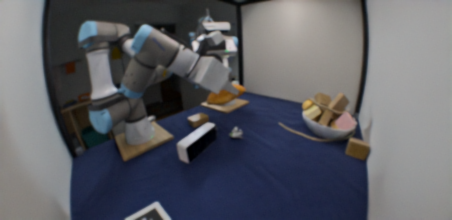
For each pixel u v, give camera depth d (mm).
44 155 157
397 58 174
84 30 217
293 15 698
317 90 763
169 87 5808
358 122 555
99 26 243
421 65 78
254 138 519
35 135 137
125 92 281
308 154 405
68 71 1205
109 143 486
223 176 355
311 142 462
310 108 532
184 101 3341
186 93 3108
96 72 281
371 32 379
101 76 294
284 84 903
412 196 56
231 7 1840
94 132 1593
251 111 759
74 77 1429
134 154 418
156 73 333
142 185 312
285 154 420
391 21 166
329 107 479
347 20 498
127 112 400
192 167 389
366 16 395
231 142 503
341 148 402
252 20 890
